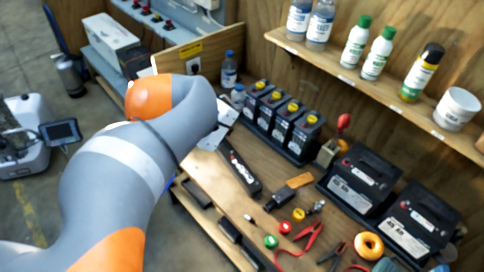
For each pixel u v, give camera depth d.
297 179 1.093
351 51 0.914
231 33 1.376
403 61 0.903
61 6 2.516
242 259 1.487
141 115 0.466
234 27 1.365
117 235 0.270
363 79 0.927
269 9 1.239
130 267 0.264
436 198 0.870
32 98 2.139
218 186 1.071
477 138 0.762
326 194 1.048
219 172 1.116
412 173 1.094
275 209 1.016
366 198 0.925
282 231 0.928
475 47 0.705
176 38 1.603
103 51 2.348
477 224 0.952
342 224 0.985
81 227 0.261
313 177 1.104
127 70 2.058
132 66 1.972
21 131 1.689
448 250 0.875
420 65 0.760
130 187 0.322
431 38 0.794
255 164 1.152
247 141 1.238
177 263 1.684
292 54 1.241
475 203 0.925
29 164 1.947
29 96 2.149
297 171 1.138
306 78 1.285
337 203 1.024
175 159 0.407
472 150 0.726
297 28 1.032
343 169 0.939
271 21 1.268
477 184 0.889
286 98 1.152
